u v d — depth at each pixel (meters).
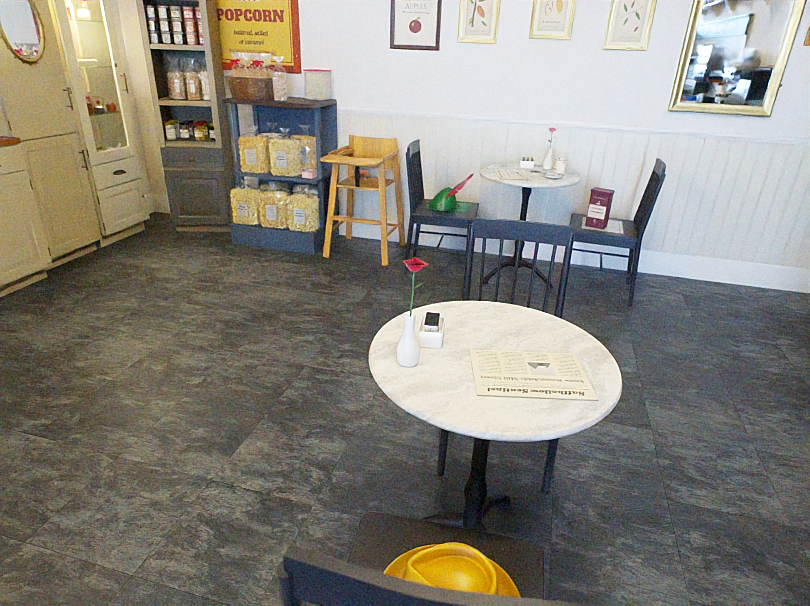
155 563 1.628
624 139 3.627
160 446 2.094
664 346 2.953
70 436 2.129
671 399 2.499
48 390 2.397
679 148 3.560
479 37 3.603
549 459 1.875
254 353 2.741
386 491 1.923
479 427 1.113
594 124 3.626
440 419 1.133
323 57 3.940
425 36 3.690
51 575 1.580
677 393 2.545
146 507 1.821
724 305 3.470
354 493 1.909
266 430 2.202
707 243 3.758
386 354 1.364
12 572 1.585
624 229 3.380
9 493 1.855
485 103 3.770
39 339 2.793
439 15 3.601
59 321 2.975
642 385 2.596
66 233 3.635
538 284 3.678
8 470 1.952
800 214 3.529
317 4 3.798
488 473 2.022
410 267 1.249
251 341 2.849
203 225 4.427
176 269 3.699
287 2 3.835
